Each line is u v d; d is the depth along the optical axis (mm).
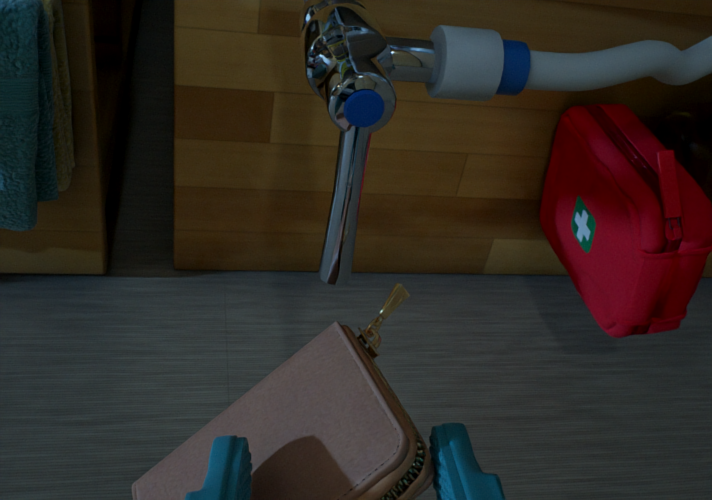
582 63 330
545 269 651
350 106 275
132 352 515
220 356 525
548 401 540
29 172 400
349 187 297
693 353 607
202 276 587
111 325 532
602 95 545
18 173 396
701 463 516
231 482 225
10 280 551
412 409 514
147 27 936
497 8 489
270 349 537
